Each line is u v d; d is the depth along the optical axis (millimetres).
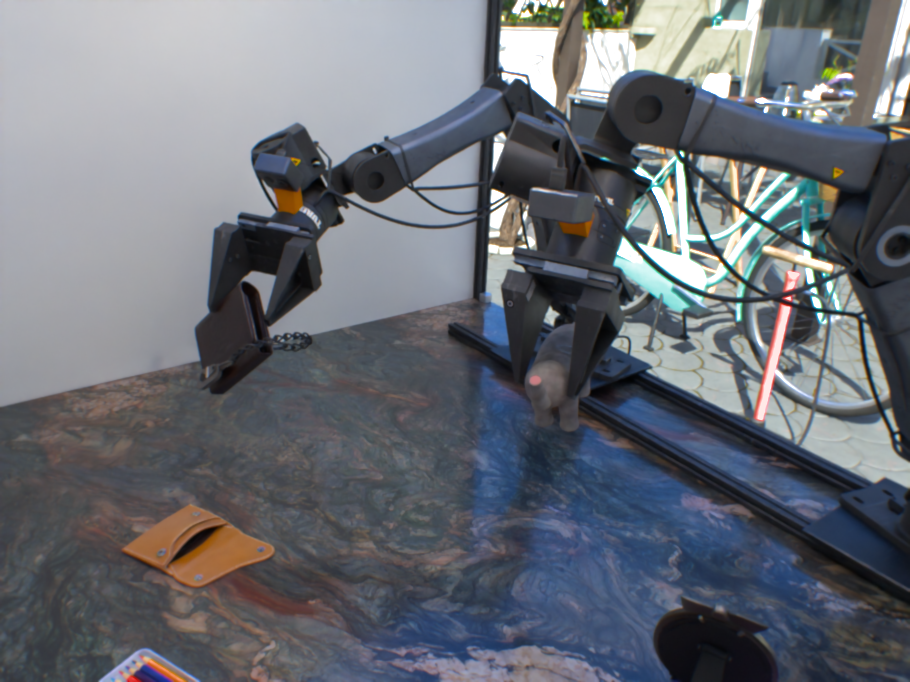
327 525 859
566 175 607
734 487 920
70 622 712
